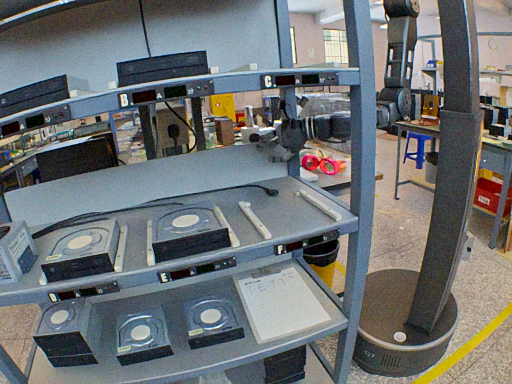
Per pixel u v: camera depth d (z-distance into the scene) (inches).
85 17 24.55
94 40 25.82
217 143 82.57
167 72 16.89
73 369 23.52
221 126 72.48
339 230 23.95
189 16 28.23
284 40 31.88
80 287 18.48
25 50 23.23
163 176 33.21
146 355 25.32
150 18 27.00
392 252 73.76
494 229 64.38
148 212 30.02
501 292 49.74
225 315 29.77
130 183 32.20
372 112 21.75
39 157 32.86
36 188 28.47
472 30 23.59
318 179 45.74
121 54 27.36
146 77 16.58
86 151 34.97
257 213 27.49
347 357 31.96
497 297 48.80
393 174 133.04
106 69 27.36
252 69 18.29
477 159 29.43
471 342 40.53
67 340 22.95
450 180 28.99
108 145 40.01
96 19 25.07
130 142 97.14
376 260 71.53
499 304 46.71
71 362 23.72
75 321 24.56
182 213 24.94
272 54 32.53
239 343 27.74
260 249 22.50
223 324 28.61
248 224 25.52
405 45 29.50
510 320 41.51
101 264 19.34
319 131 28.51
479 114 26.36
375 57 361.40
